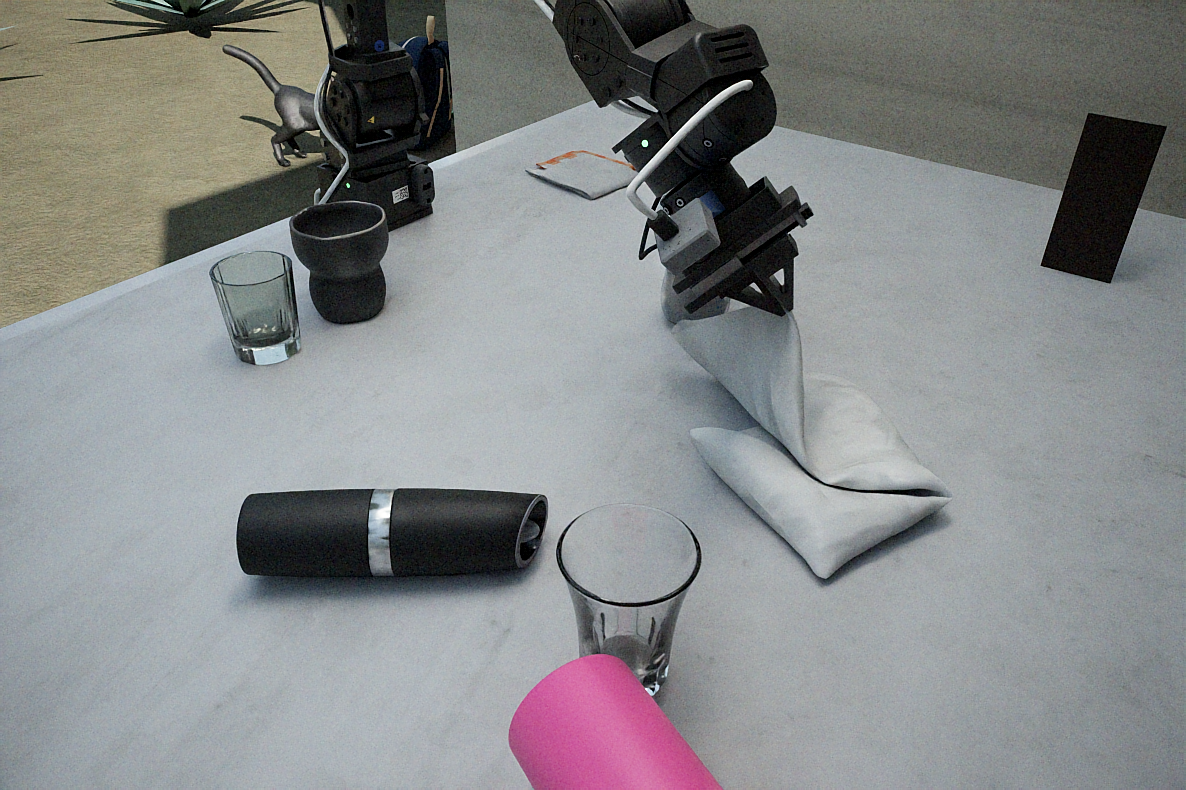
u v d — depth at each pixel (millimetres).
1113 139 939
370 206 910
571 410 793
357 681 557
